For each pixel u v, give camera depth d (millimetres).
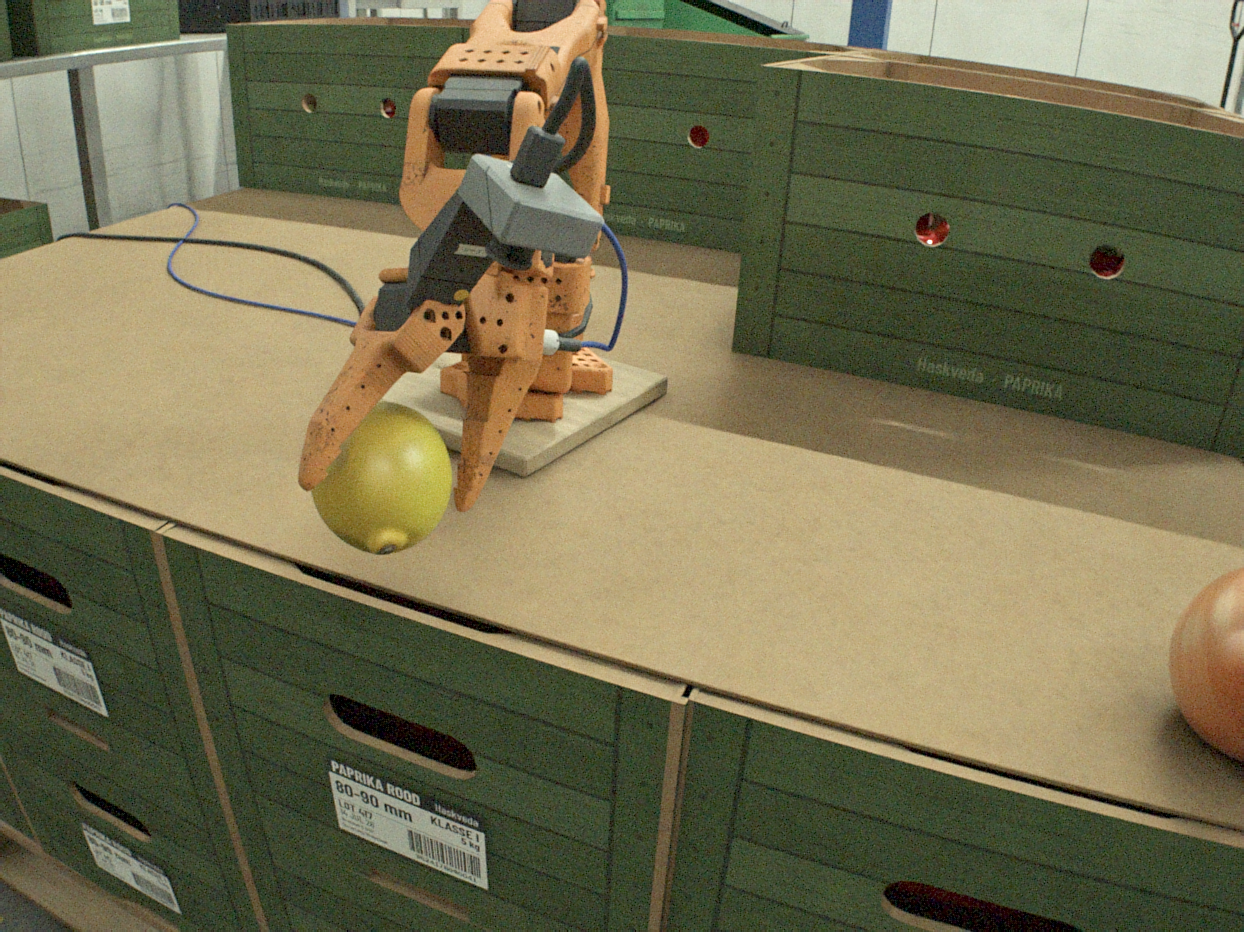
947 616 441
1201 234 571
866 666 405
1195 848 325
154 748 583
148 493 502
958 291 653
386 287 370
